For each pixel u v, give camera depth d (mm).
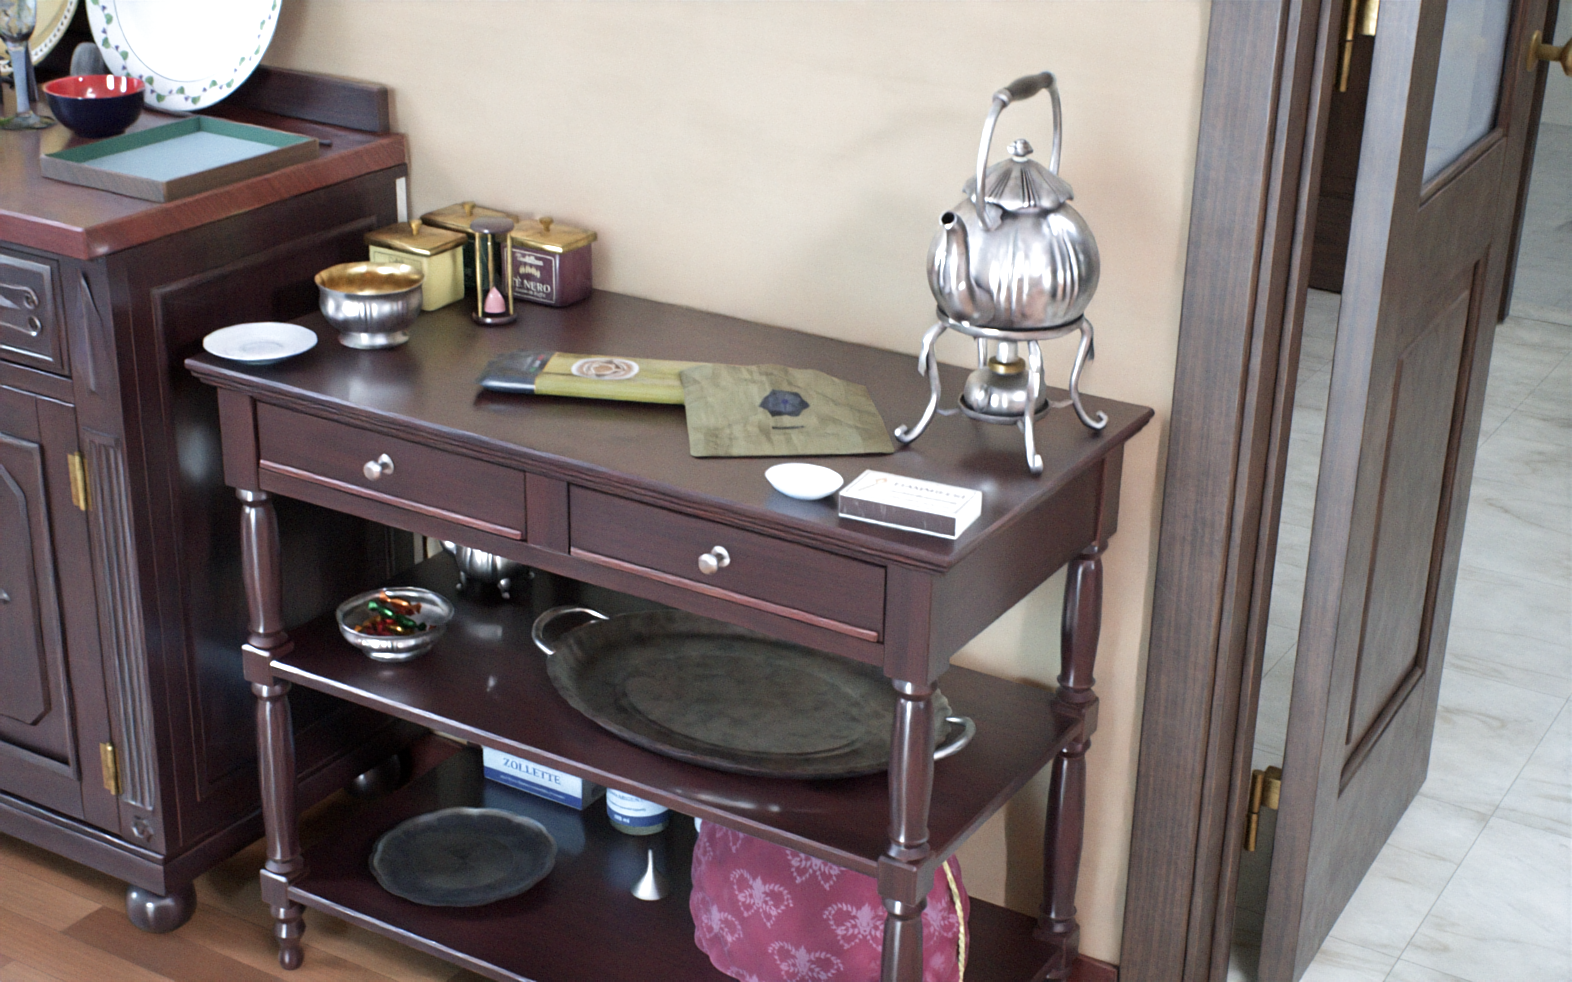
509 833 2730
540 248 2567
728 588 2148
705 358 2441
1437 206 2473
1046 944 2562
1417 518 2759
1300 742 2561
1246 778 2518
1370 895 2901
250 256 2557
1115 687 2486
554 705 2442
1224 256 2238
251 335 2449
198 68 2798
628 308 2591
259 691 2544
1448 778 3181
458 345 2461
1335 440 2419
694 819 2792
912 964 2196
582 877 2667
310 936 2765
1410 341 2558
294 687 2793
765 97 2467
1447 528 2912
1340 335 2377
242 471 2436
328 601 2812
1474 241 2677
